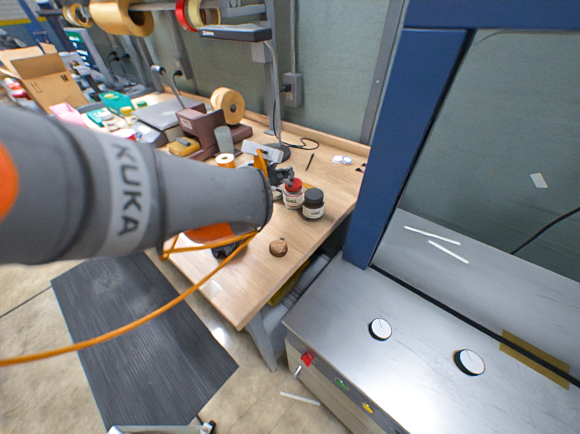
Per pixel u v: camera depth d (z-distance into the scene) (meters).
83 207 0.173
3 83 2.134
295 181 0.646
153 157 0.237
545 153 0.582
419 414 0.439
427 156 0.773
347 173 0.812
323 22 0.744
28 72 1.288
